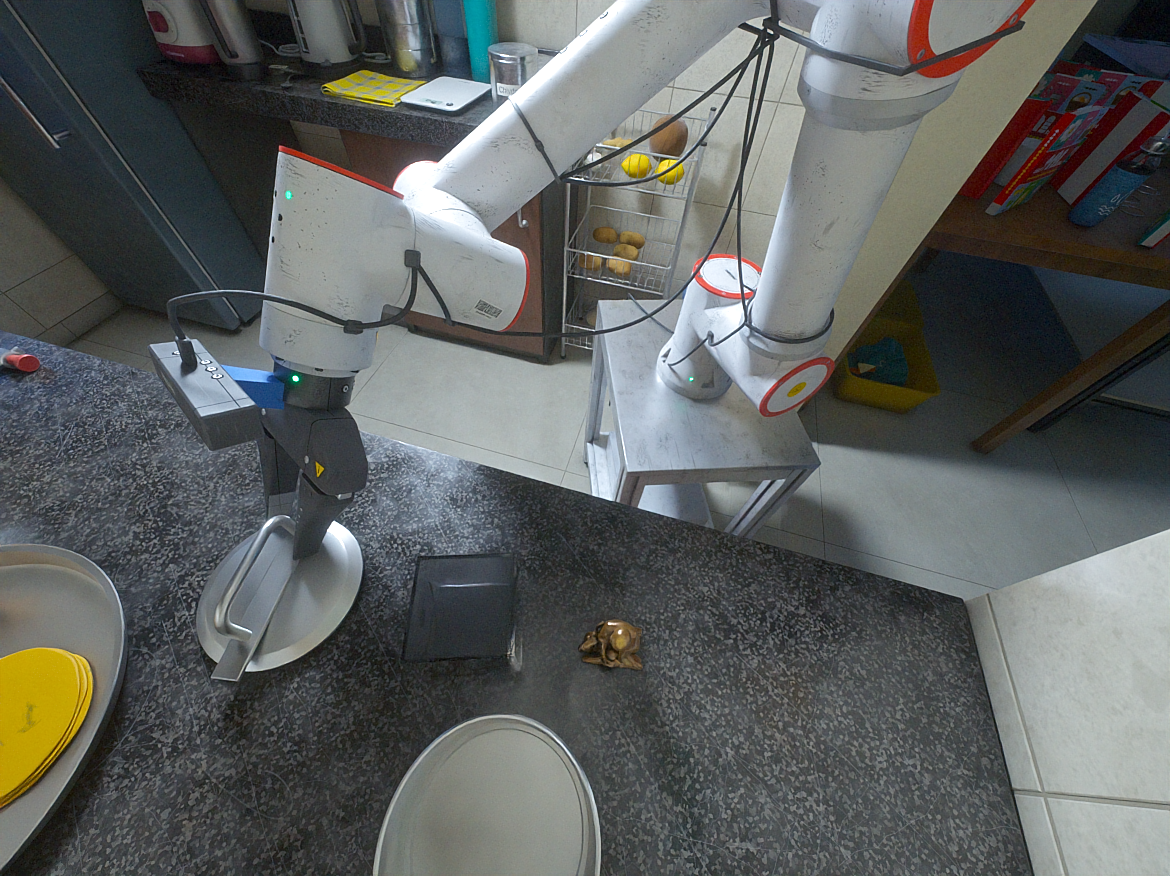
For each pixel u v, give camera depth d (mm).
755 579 418
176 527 425
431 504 451
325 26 1154
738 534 955
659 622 391
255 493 450
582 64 364
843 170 370
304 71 1227
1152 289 1815
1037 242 1000
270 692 347
